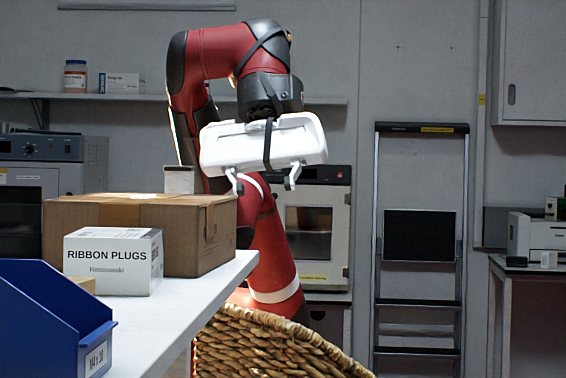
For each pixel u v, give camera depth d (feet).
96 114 18.987
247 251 5.787
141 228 4.485
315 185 16.838
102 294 4.058
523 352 18.703
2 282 2.462
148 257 4.053
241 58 6.399
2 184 17.012
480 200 18.515
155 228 4.501
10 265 2.801
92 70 18.963
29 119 19.060
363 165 18.747
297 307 8.368
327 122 18.757
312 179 16.836
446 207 18.690
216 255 4.977
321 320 18.640
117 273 4.055
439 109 18.637
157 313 3.678
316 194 16.839
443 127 18.370
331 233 18.126
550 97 17.456
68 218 4.670
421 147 18.678
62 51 18.982
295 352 6.614
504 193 18.624
